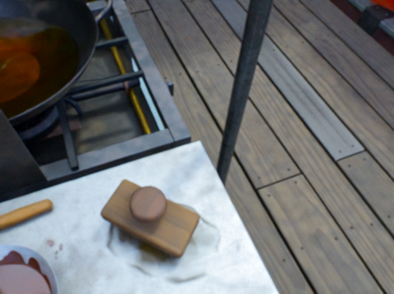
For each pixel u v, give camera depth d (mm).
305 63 1367
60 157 662
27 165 456
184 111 1213
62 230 424
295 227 954
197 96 1257
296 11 1582
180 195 454
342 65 1360
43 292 358
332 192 1022
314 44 1438
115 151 533
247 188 1029
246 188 1029
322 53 1403
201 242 416
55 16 637
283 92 1270
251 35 377
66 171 511
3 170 446
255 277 392
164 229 387
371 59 1385
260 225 959
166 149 555
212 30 1492
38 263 364
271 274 880
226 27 1505
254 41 382
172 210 401
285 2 1626
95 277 391
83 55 571
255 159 1091
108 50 854
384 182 1043
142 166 480
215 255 406
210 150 1112
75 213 438
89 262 401
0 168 440
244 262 402
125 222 392
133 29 719
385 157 1098
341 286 862
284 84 1294
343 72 1335
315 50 1416
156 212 361
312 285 866
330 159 1094
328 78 1316
